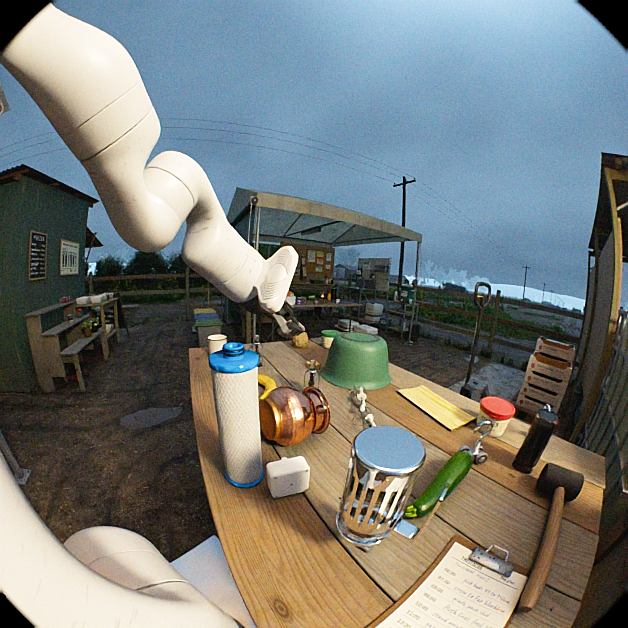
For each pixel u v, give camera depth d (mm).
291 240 5737
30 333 1143
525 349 2947
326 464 411
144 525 653
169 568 76
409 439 205
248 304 321
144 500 800
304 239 5850
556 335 2439
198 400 593
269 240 5459
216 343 907
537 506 209
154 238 167
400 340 4502
